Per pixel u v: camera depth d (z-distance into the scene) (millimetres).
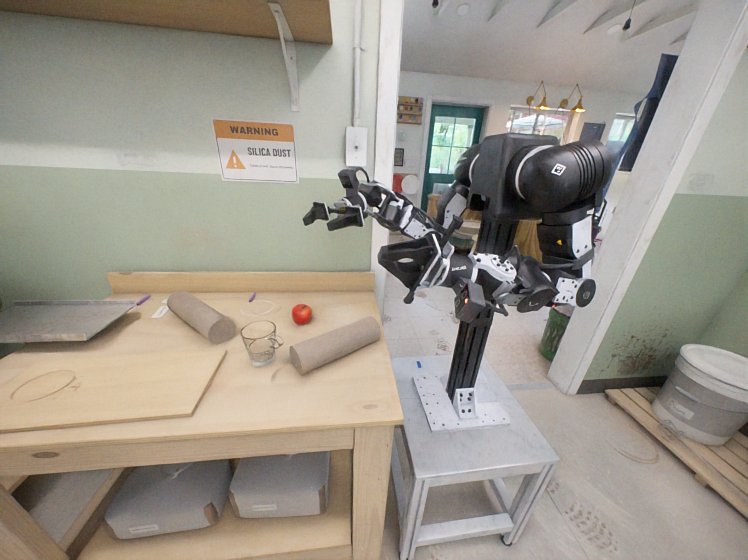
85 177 845
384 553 890
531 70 3803
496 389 939
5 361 648
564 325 1695
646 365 1539
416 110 4028
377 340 793
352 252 1051
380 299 1141
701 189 1107
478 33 3210
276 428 524
